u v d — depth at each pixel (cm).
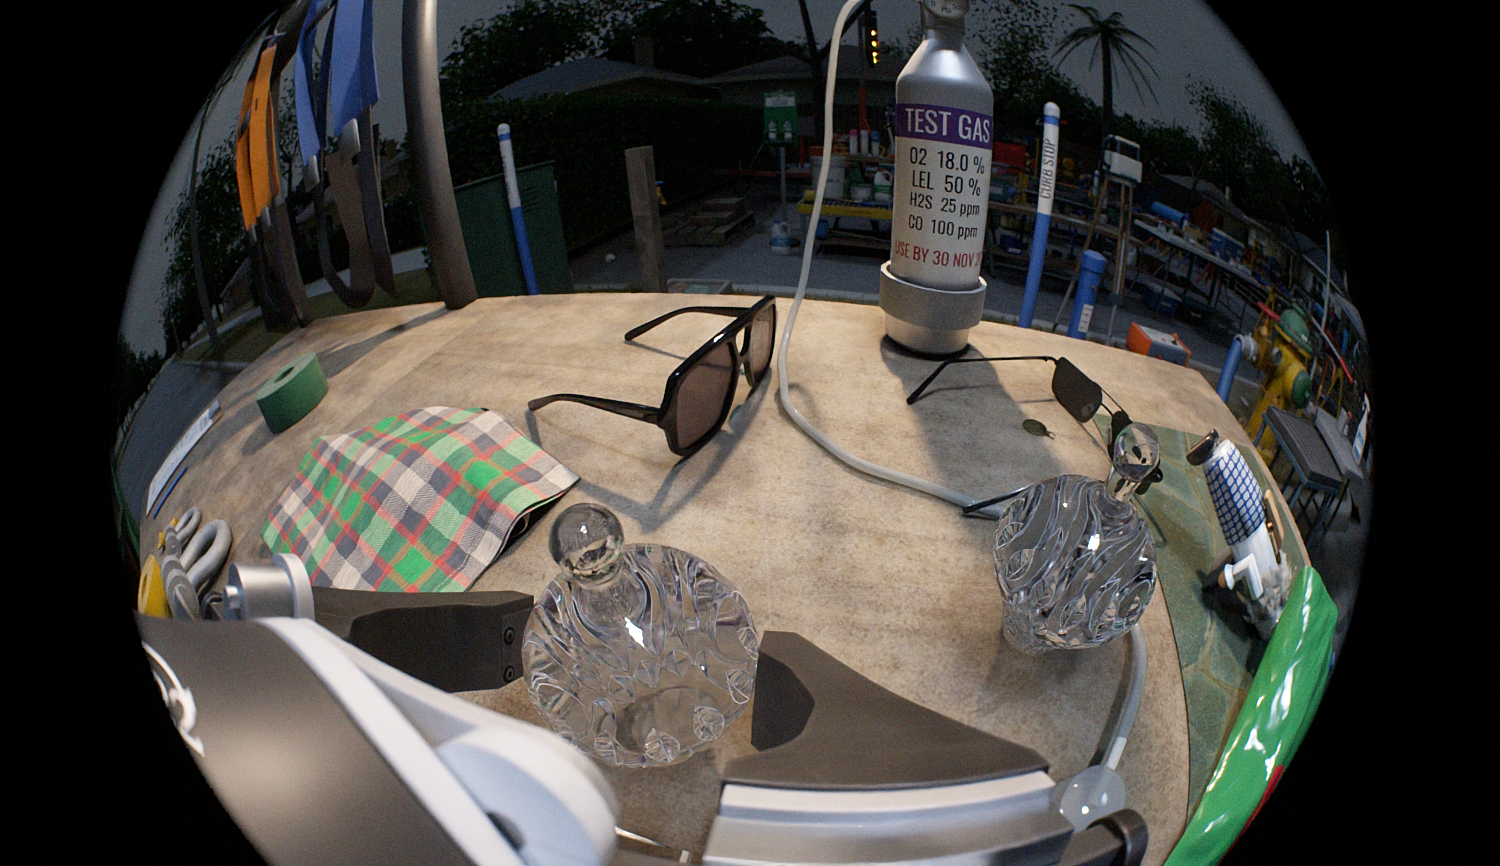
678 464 26.1
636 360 36.7
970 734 5.2
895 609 17.9
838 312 42.6
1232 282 457.2
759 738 9.3
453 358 41.0
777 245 358.9
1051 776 10.8
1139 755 9.9
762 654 9.8
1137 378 32.1
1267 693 6.5
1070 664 14.3
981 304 31.9
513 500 21.9
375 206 38.3
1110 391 30.4
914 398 29.6
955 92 22.1
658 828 11.3
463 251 51.9
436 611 9.2
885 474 24.6
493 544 20.8
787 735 8.1
